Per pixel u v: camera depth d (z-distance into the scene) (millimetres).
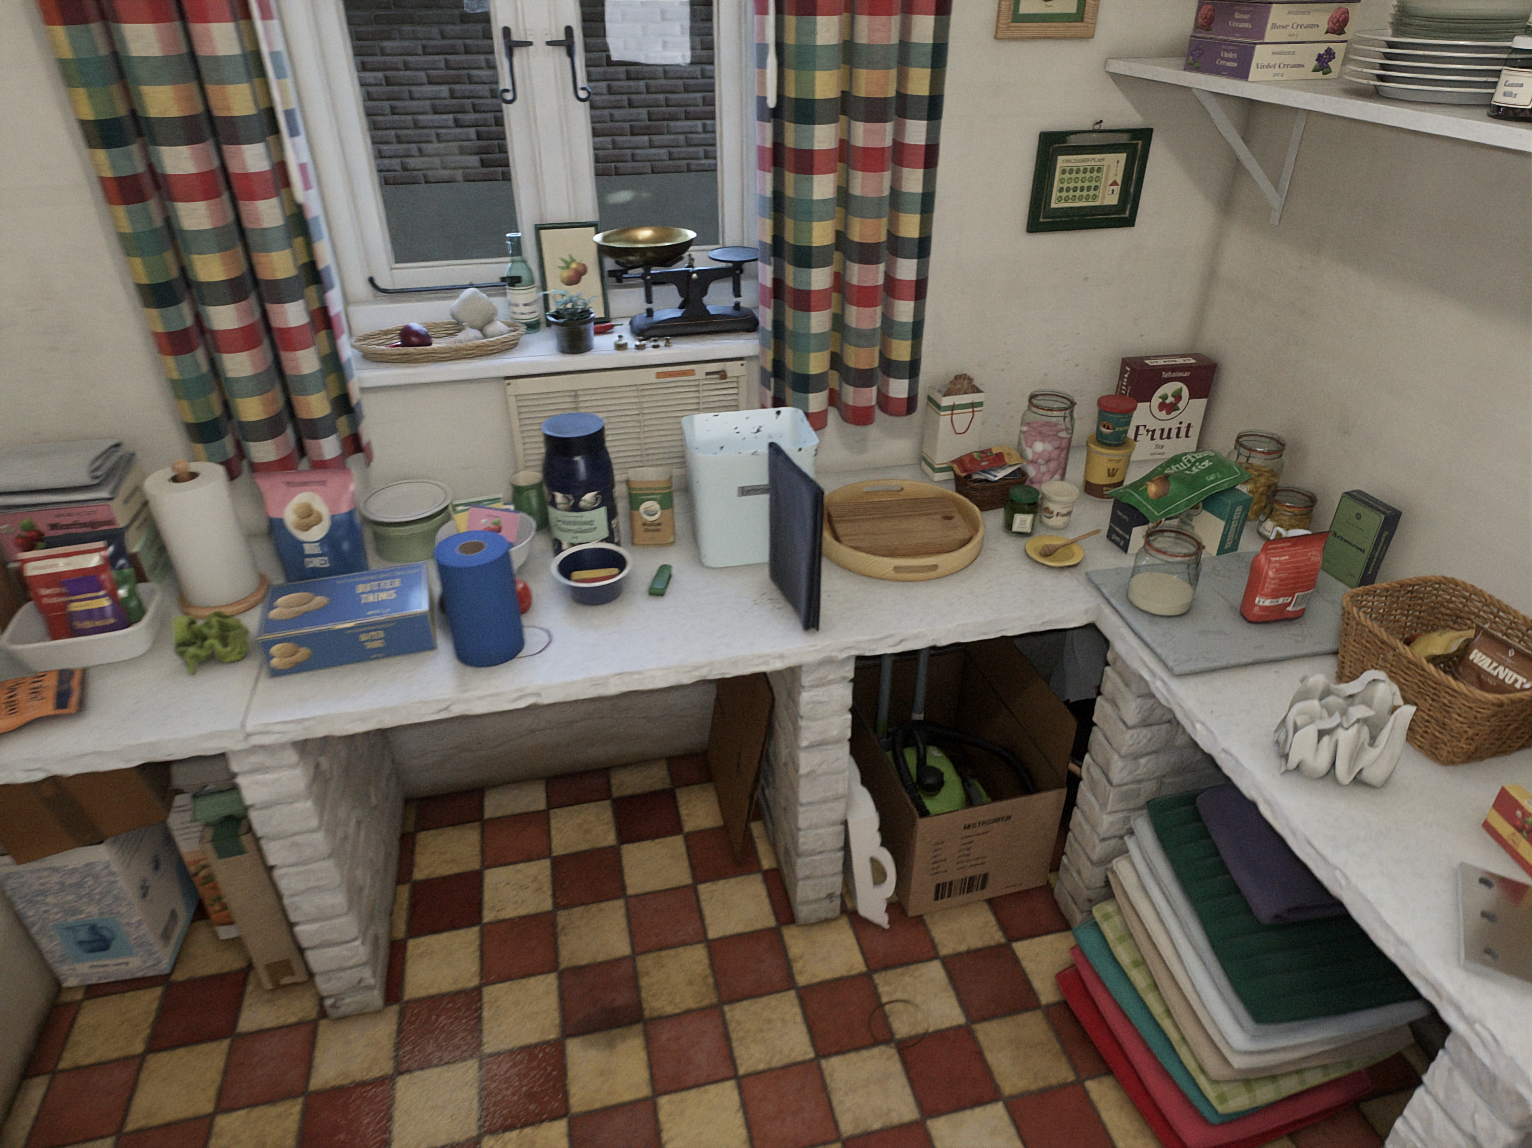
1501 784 1396
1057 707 2037
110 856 1836
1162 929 1772
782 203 1832
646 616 1747
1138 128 1979
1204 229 2141
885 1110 1782
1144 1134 1747
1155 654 1655
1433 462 1701
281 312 1642
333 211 1933
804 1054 1873
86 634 1596
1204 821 1737
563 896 2186
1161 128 2000
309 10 1757
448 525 1858
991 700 2343
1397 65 1324
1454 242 1611
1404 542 1781
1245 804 1707
